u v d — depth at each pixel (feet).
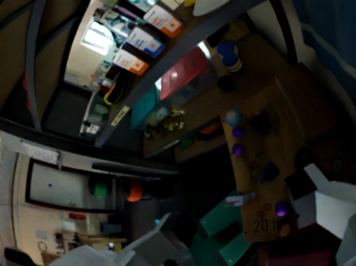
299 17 0.420
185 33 0.997
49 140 2.031
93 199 7.884
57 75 2.000
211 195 3.724
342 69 0.316
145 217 5.703
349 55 0.194
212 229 3.314
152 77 1.379
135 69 1.379
